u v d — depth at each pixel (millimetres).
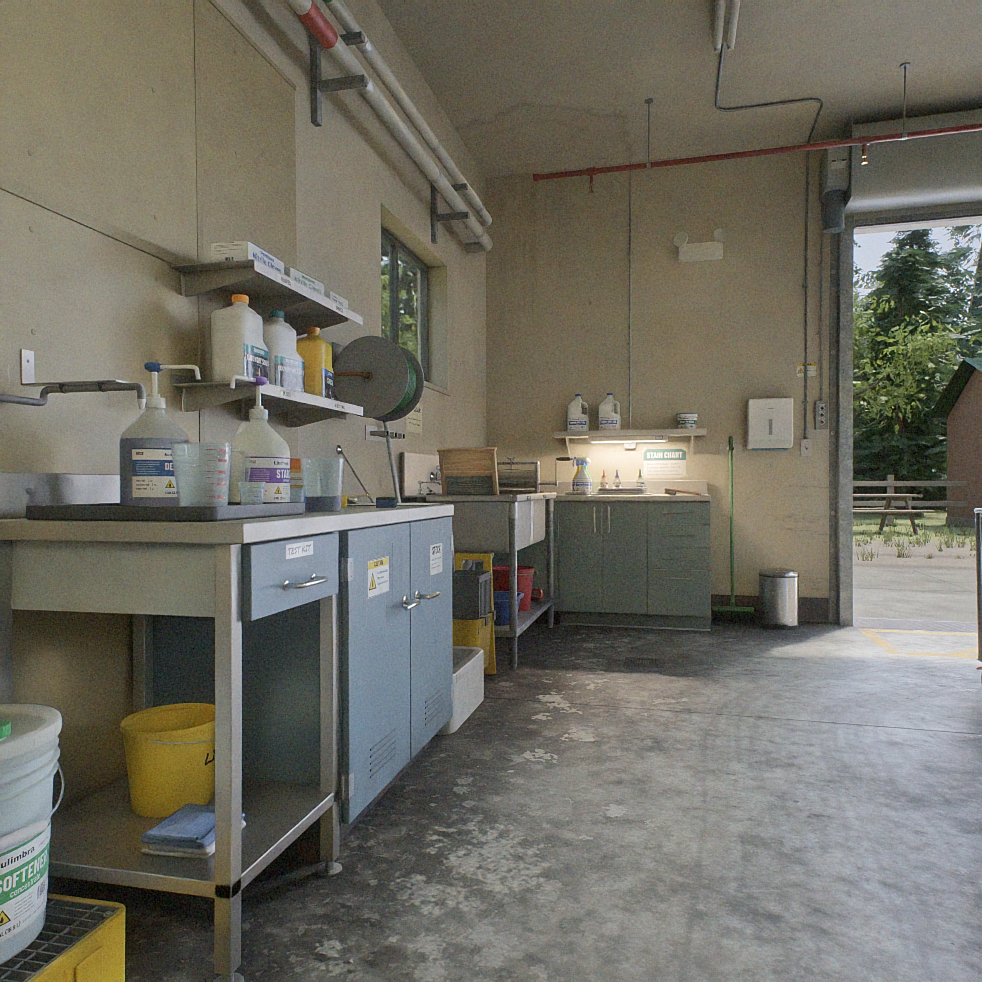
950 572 8056
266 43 2679
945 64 4252
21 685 1672
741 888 1767
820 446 5156
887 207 4876
